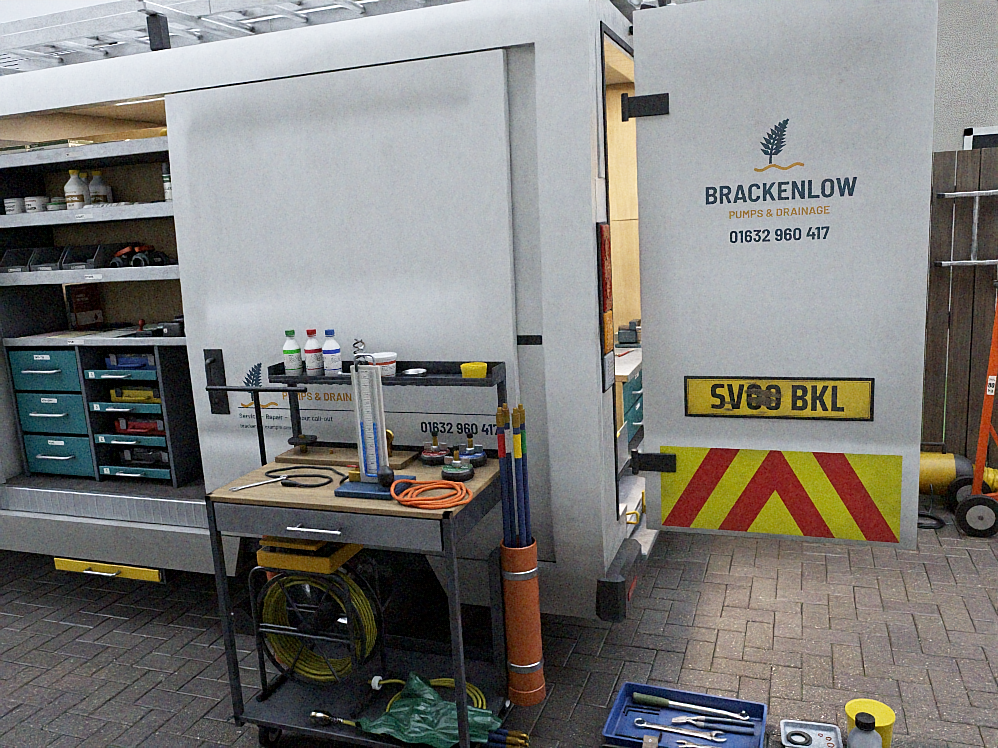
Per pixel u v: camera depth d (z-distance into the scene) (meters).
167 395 3.298
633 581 2.690
